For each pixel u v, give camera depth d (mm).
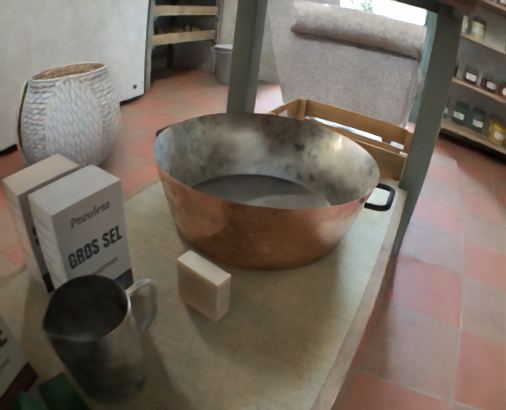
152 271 508
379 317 744
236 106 945
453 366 626
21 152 999
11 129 1160
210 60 2575
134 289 329
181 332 424
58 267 362
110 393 305
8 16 889
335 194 708
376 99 1382
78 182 368
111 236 402
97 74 973
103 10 1329
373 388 586
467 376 601
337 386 379
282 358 409
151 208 643
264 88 2357
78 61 1351
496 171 1711
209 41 2613
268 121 753
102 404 317
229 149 756
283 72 1506
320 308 486
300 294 506
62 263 346
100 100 999
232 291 496
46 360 343
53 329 284
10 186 354
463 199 1310
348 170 679
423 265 915
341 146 696
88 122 960
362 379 604
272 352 416
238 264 529
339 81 1412
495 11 1479
